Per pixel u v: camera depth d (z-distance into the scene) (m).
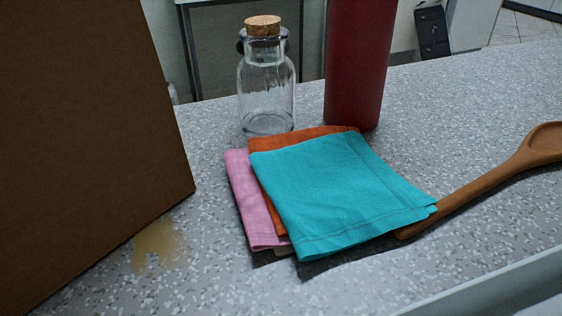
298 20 2.249
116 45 0.199
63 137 0.188
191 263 0.224
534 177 0.284
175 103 2.063
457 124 0.350
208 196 0.273
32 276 0.195
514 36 3.288
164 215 0.257
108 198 0.219
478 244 0.232
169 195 0.258
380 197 0.246
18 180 0.176
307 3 2.209
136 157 0.227
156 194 0.249
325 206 0.238
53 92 0.178
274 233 0.230
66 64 0.180
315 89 0.417
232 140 0.335
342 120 0.333
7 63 0.160
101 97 0.198
